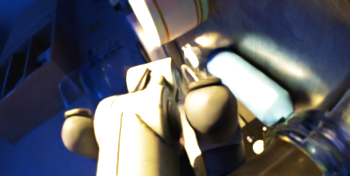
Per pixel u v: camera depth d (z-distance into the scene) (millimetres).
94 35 1591
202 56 304
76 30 1776
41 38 1354
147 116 73
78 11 2074
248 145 202
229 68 184
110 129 73
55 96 1081
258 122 212
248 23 156
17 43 1370
